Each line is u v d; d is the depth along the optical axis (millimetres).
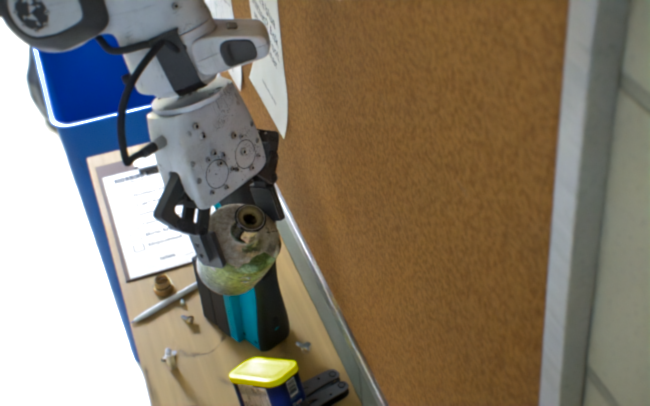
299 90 1112
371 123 866
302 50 1046
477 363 761
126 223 1640
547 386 621
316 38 974
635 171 487
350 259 1090
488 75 595
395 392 1052
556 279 564
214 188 942
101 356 2599
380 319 1029
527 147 569
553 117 528
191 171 921
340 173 1028
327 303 1258
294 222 1359
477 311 728
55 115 2157
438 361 862
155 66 883
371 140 880
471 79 622
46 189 3191
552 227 550
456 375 822
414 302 886
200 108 918
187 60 876
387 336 1019
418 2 676
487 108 609
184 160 917
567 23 487
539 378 647
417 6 680
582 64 471
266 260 996
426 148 740
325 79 983
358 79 868
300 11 1008
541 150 552
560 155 518
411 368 959
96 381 2533
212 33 894
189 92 906
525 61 542
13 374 2576
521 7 530
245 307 1368
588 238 535
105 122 2101
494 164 622
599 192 517
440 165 720
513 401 706
